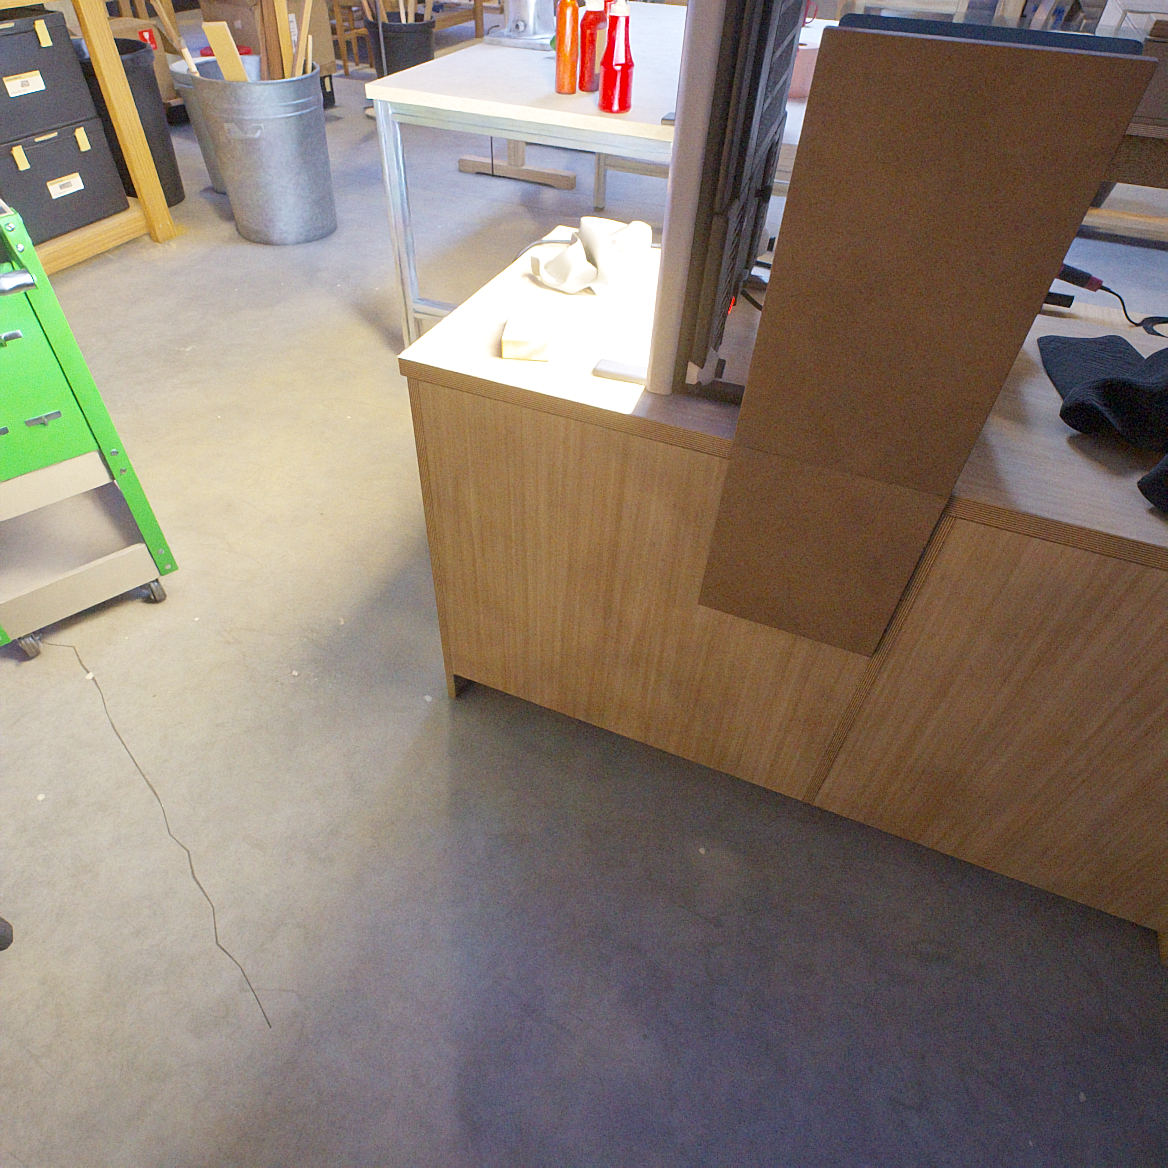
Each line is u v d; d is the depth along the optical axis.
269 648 1.538
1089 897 1.110
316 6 4.227
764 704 1.120
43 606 1.444
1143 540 0.747
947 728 1.007
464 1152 0.957
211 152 3.303
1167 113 1.251
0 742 1.364
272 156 2.795
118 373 2.290
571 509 1.021
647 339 1.023
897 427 0.762
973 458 0.841
